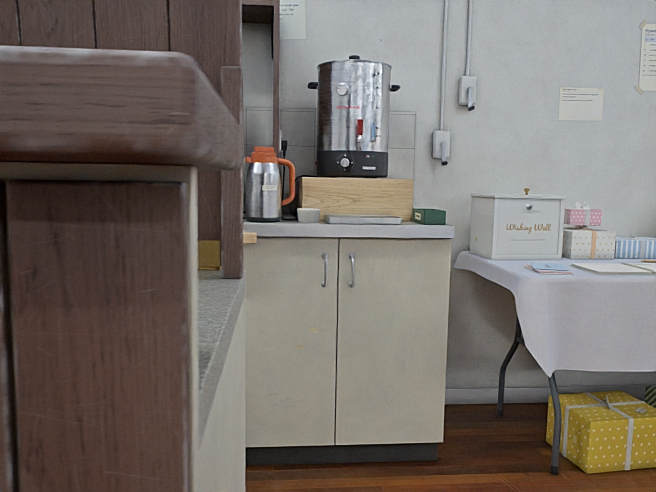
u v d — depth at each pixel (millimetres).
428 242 1925
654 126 2574
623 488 1918
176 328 322
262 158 1890
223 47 801
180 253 318
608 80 2530
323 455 2050
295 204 2450
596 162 2569
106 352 320
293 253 1888
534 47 2483
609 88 2535
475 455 2134
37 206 308
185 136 209
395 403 1981
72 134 205
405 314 1947
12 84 201
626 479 1978
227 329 569
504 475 1991
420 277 1937
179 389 326
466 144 2506
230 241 791
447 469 2026
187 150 213
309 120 2424
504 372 2477
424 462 2074
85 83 203
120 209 312
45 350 317
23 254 310
